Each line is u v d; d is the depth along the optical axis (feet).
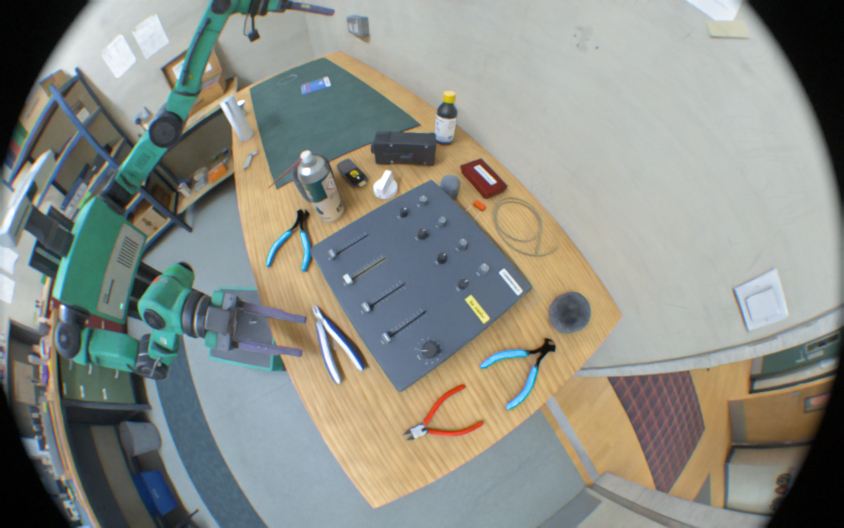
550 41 0.754
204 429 2.977
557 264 1.374
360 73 2.290
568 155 1.181
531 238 1.434
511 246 1.395
